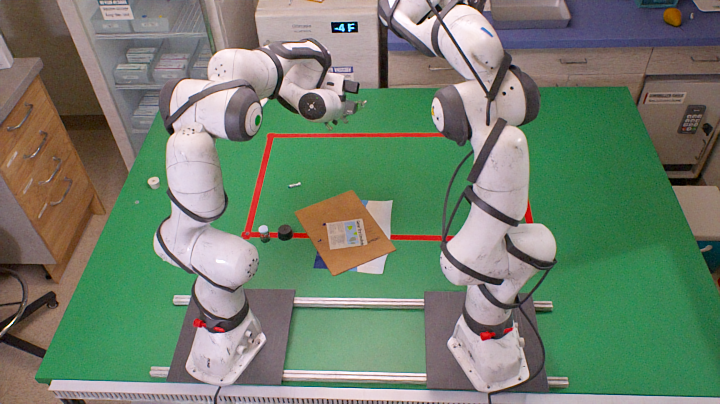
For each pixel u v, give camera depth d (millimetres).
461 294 1668
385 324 1643
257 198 2009
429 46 1299
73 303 1744
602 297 1670
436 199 1966
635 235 1819
